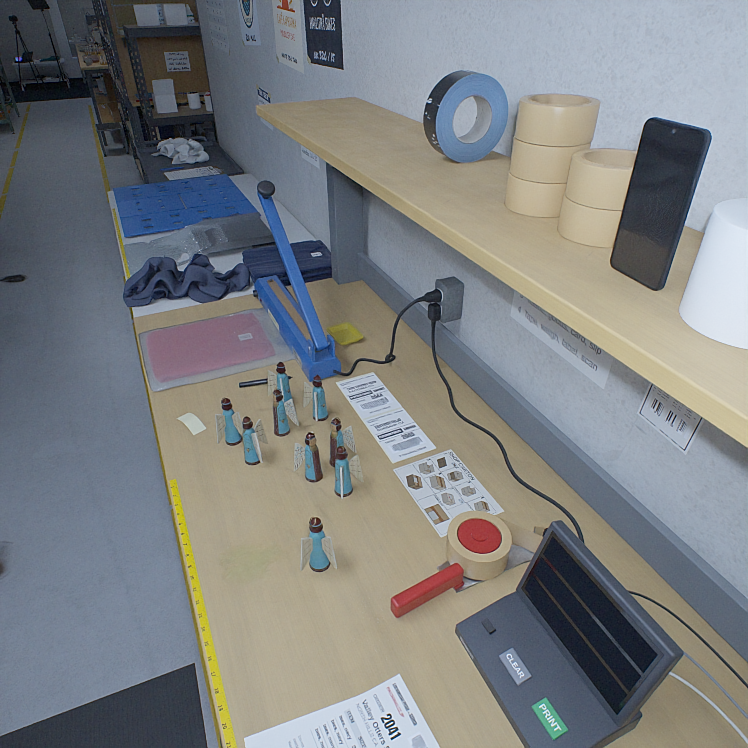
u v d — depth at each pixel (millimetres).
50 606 1892
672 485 906
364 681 805
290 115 1397
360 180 992
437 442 1219
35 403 2806
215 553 987
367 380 1404
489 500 1081
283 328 1537
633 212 600
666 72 742
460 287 1338
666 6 720
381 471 1148
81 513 2222
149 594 1926
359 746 736
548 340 1102
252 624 877
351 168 1016
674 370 480
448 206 829
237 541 1008
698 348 507
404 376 1422
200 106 3900
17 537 2129
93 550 2077
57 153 6906
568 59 886
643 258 602
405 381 1404
